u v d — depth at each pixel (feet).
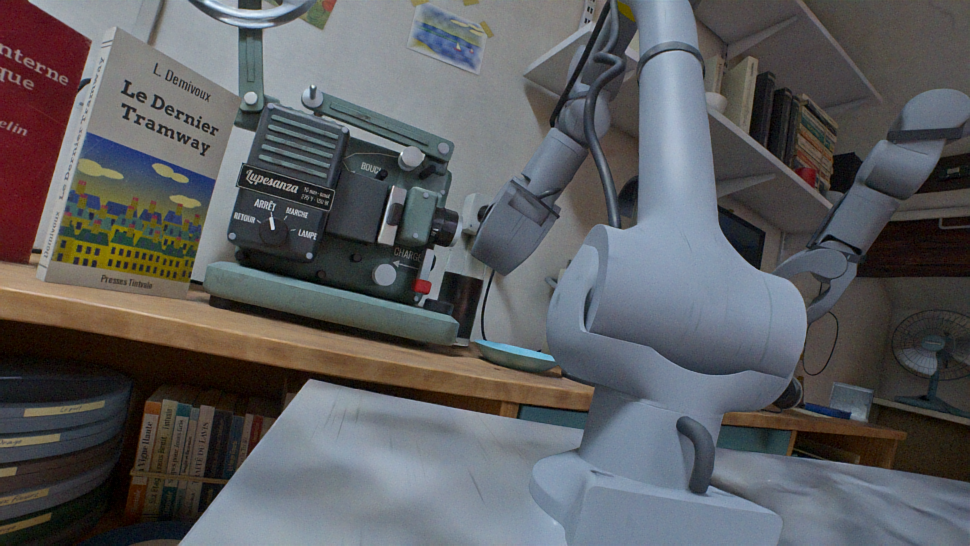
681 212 0.702
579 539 0.510
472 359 1.753
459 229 1.714
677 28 0.936
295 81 2.146
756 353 0.613
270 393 2.155
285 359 1.097
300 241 1.427
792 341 0.611
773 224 4.131
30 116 1.101
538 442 1.000
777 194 3.419
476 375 1.362
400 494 0.564
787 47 3.465
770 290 0.630
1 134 1.057
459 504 0.579
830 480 1.193
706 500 0.533
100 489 1.501
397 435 0.809
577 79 1.843
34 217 1.157
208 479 1.719
